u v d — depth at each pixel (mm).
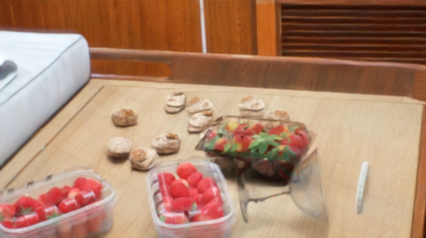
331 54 2436
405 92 1638
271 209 1280
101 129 1582
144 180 1388
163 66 2701
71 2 2690
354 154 1430
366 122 1545
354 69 1648
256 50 2461
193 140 1517
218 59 1721
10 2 2754
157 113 1636
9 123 1457
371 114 1576
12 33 1788
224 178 1379
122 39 2699
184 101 1632
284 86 1707
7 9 2770
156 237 1226
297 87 1700
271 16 2408
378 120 1550
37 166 1456
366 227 1217
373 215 1246
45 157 1486
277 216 1260
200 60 1734
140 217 1280
